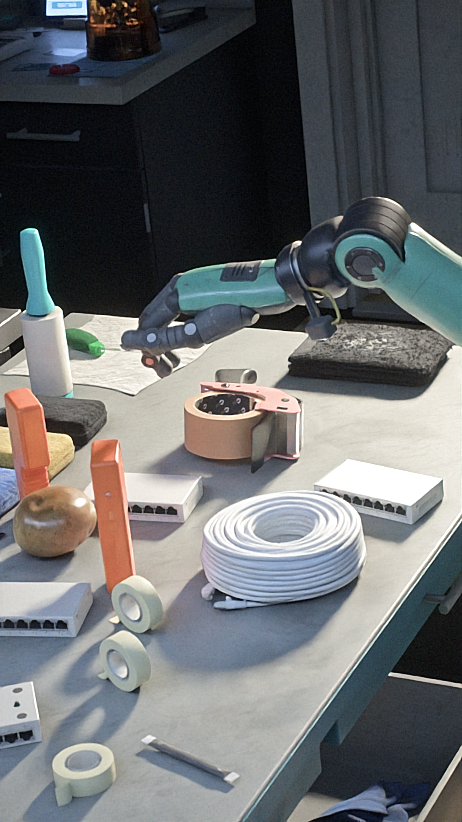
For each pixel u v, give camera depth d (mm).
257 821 1712
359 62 4415
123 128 3975
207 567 2036
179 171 4151
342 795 2799
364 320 4597
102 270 4145
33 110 4052
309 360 2508
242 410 2357
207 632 1972
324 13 4302
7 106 4076
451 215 4546
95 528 2204
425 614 2189
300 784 1905
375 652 1936
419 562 2058
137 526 2198
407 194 4573
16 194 4161
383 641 1954
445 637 3577
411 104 4473
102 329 2750
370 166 4512
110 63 4040
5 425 2429
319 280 1950
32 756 1803
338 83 4368
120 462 2028
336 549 1998
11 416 2178
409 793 2778
